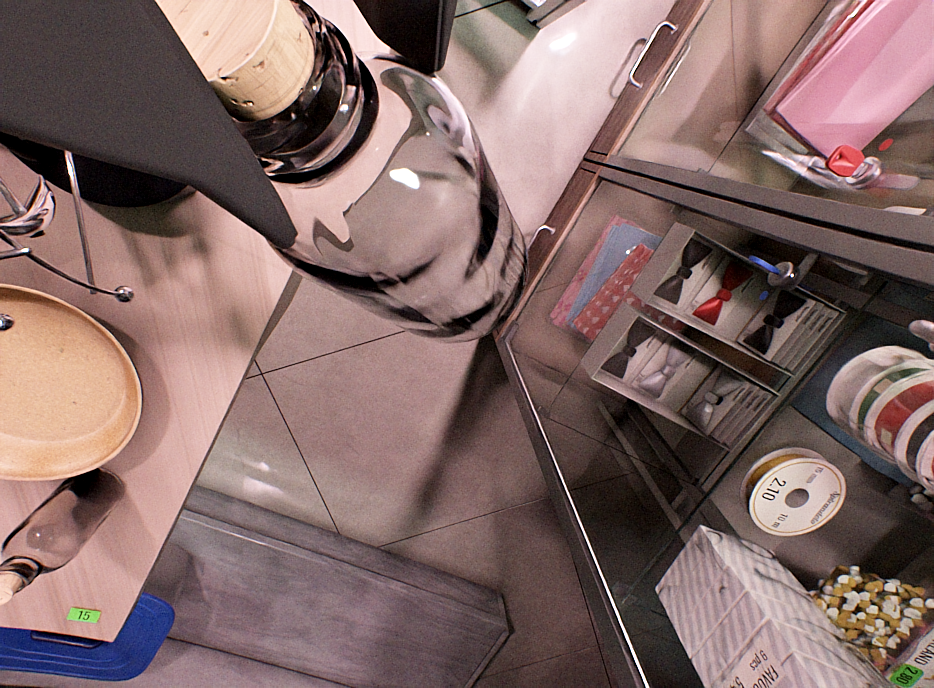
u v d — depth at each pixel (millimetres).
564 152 1264
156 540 485
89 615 506
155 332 418
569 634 1815
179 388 436
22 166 372
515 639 1805
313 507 1562
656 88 1069
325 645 1555
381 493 1564
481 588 1699
